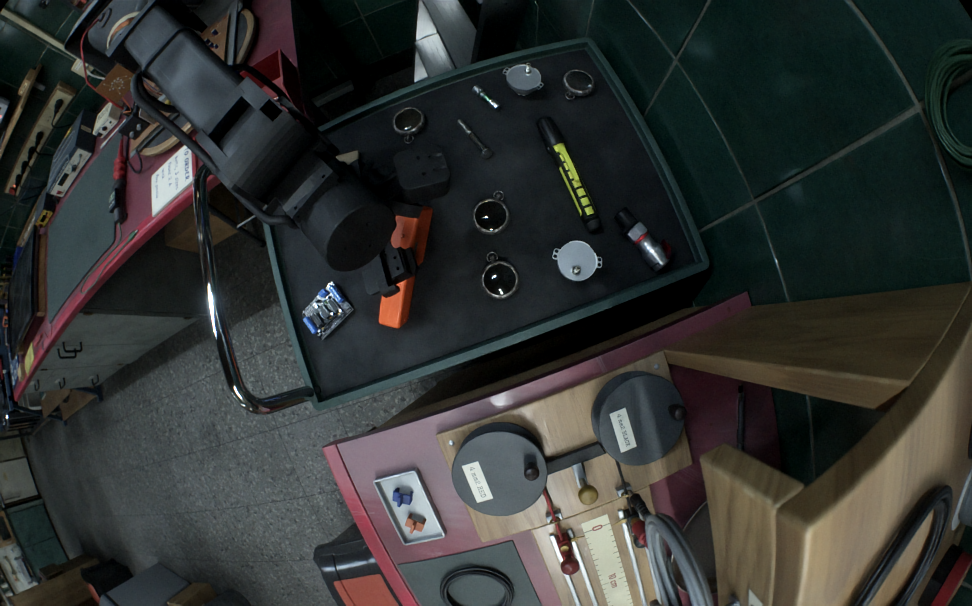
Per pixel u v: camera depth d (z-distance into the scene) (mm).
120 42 148
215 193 1193
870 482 64
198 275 1375
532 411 428
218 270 1392
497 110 525
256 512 1350
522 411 429
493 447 386
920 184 111
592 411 416
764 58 222
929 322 98
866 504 64
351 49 1120
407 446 453
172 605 1078
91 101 563
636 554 411
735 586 120
